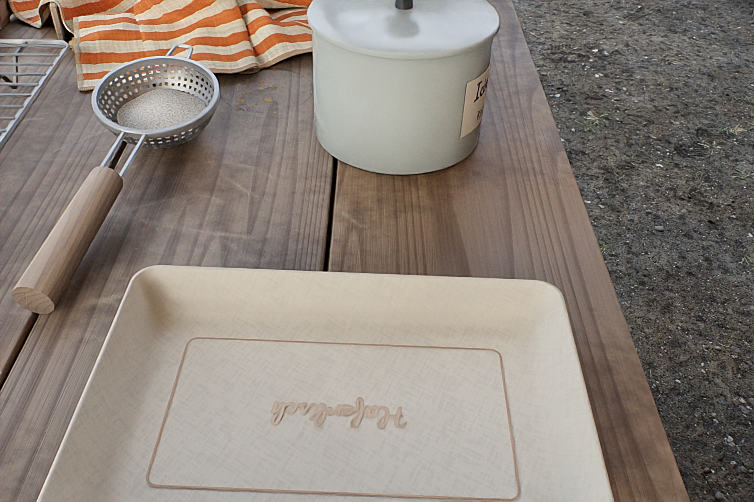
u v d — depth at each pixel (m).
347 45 0.433
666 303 1.707
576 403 0.314
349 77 0.449
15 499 0.297
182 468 0.301
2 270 0.402
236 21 0.607
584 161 2.172
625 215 1.969
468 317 0.369
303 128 0.528
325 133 0.494
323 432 0.317
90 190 0.413
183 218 0.443
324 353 0.352
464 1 0.484
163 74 0.523
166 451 0.307
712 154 2.222
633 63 2.699
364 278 0.367
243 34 0.607
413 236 0.436
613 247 1.862
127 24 0.611
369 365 0.347
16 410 0.330
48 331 0.368
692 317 1.673
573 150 2.218
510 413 0.327
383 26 0.447
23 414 0.329
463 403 0.331
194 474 0.299
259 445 0.311
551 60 2.699
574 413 0.312
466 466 0.305
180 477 0.298
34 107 0.541
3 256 0.411
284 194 0.465
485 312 0.369
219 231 0.434
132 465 0.301
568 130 2.309
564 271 0.415
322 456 0.307
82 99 0.552
